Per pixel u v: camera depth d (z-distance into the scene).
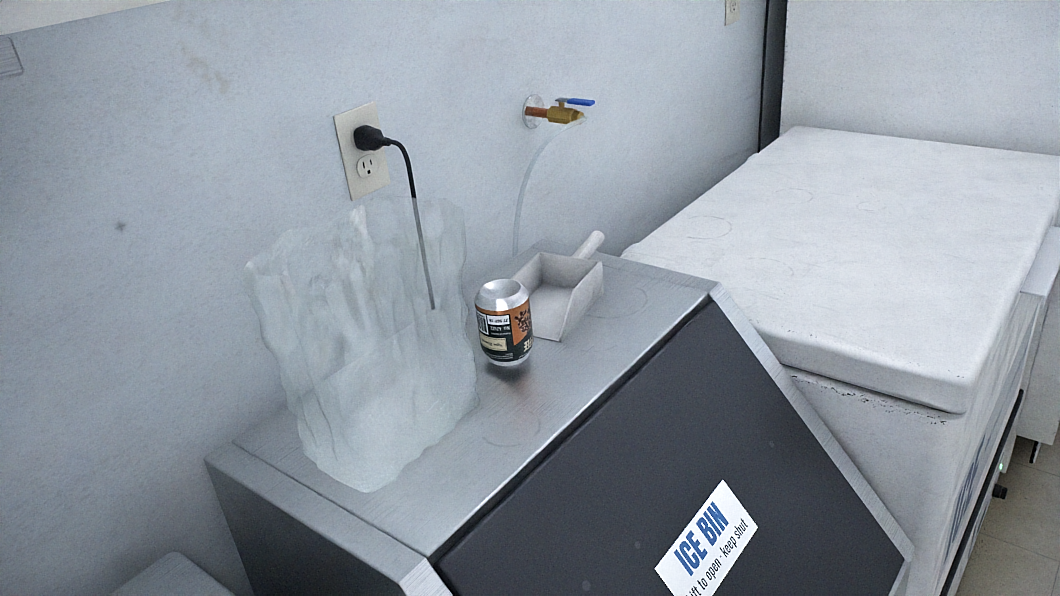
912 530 1.143
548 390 0.922
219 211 0.907
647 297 1.088
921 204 1.454
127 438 0.882
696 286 1.103
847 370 1.094
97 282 0.816
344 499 0.793
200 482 0.971
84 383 0.830
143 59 0.801
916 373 1.035
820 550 0.991
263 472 0.840
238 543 0.922
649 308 1.062
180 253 0.881
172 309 0.889
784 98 1.939
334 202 1.035
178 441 0.934
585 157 1.472
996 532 1.918
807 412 1.095
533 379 0.944
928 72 1.719
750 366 1.062
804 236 1.384
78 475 0.848
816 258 1.310
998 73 1.640
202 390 0.944
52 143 0.753
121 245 0.827
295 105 0.954
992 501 2.004
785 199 1.527
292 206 0.984
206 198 0.891
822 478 1.049
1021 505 1.984
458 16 1.133
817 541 0.995
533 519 0.788
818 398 1.143
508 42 1.230
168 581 0.826
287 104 0.945
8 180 0.731
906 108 1.778
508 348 0.955
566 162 1.427
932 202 1.457
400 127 1.095
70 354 0.812
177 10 0.817
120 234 0.824
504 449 0.837
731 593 0.886
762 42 1.974
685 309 1.052
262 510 0.825
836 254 1.316
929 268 1.248
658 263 1.345
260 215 0.951
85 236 0.796
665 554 0.859
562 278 1.127
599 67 1.440
